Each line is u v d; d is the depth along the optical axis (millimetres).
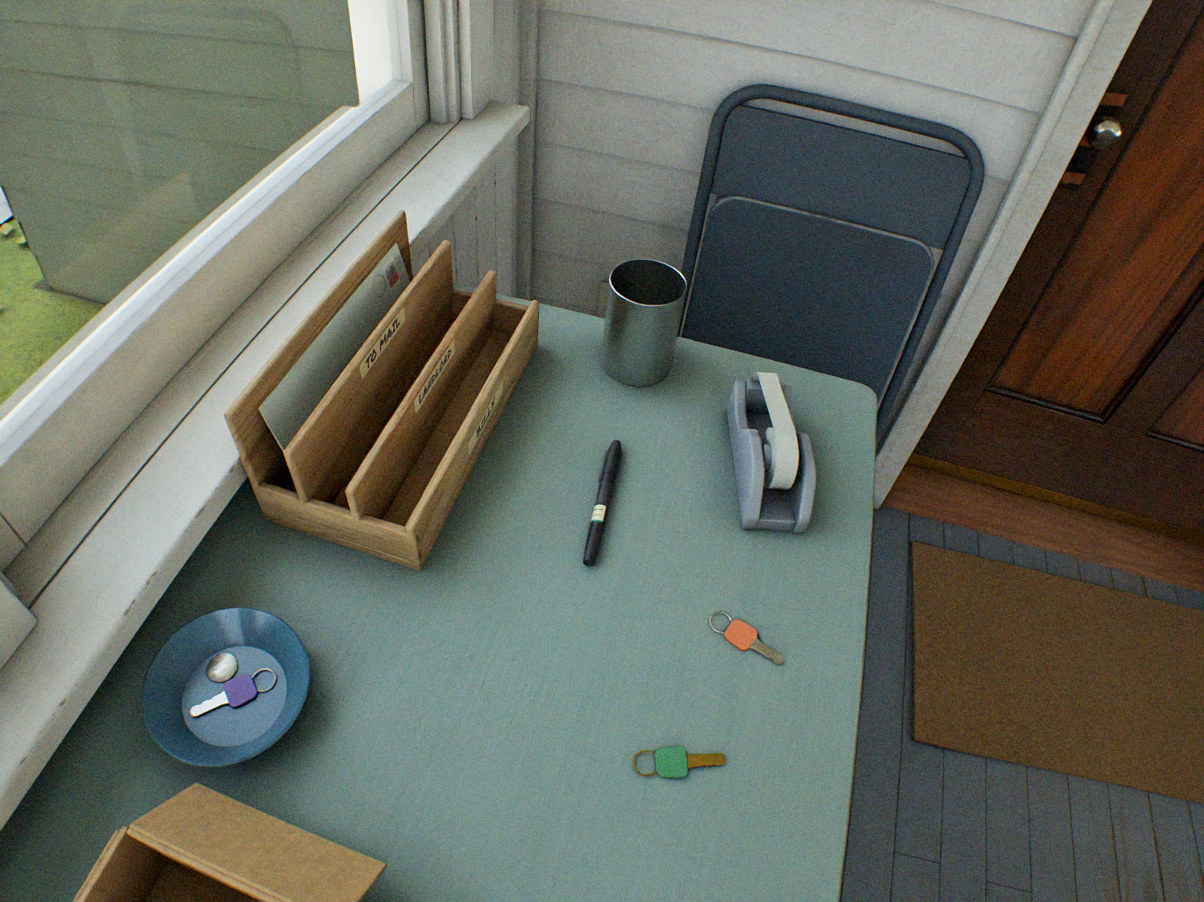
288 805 480
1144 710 1315
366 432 666
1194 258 1184
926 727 1290
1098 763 1244
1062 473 1602
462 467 651
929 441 1665
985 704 1322
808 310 1255
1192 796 1201
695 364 796
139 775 483
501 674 556
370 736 517
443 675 552
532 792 498
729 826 487
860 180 1111
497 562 621
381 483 605
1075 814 1190
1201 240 1158
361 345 687
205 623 540
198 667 535
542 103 1221
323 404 580
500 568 618
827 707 548
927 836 1167
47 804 462
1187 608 1475
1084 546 1591
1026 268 1299
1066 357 1413
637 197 1296
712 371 791
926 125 1030
